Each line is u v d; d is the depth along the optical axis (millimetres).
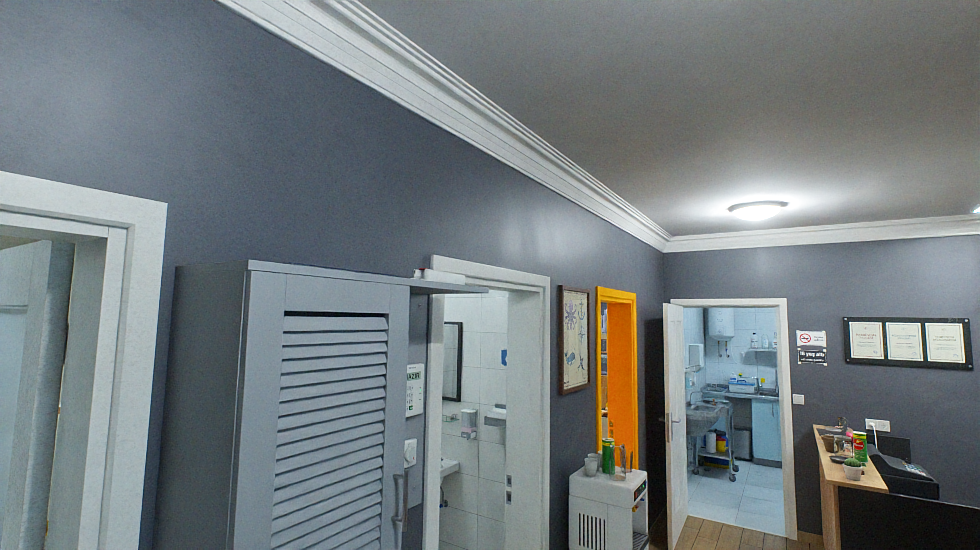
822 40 1408
